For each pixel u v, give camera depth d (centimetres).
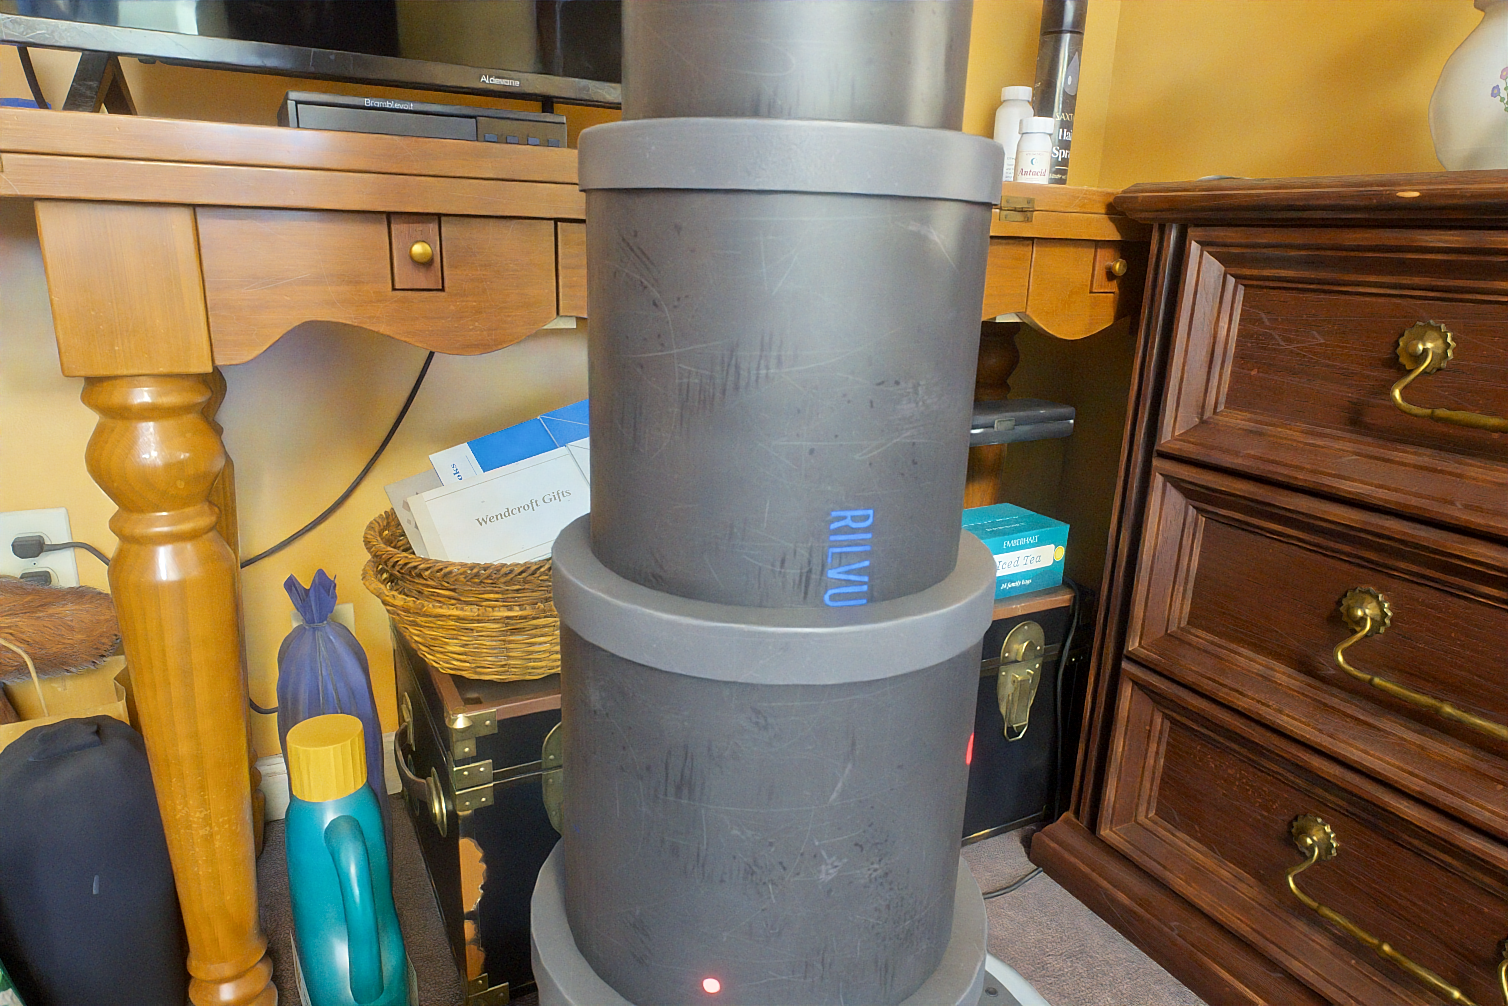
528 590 82.6
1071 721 120.0
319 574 101.1
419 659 97.0
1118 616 102.4
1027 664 113.1
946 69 24.4
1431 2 110.7
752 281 23.1
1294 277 81.9
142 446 64.0
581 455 96.1
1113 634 103.1
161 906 80.0
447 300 71.0
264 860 110.2
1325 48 121.7
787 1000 27.6
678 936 27.5
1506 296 68.8
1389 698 79.4
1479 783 72.8
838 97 22.9
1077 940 102.0
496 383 118.2
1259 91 129.9
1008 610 109.4
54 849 72.3
